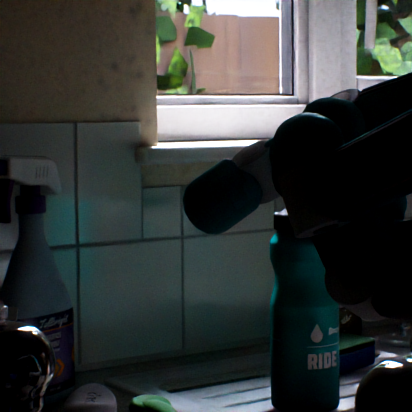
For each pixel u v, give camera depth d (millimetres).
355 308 317
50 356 594
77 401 1139
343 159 293
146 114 1433
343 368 1359
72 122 1367
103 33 1392
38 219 1217
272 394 1206
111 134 1396
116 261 1411
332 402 1190
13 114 1332
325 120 314
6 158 1181
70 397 1154
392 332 1604
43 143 1346
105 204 1398
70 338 1249
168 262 1454
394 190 287
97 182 1390
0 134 1315
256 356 1440
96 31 1386
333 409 1195
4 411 578
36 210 1211
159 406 1064
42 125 1344
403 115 282
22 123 1330
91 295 1395
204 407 1198
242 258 1520
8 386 573
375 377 492
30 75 1341
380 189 287
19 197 1211
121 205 1410
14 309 835
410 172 279
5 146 1319
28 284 1201
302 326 1172
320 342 1176
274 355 1197
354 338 1408
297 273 1173
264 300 1545
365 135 291
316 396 1179
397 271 309
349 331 1548
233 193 378
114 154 1400
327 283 320
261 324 1544
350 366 1370
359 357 1383
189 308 1477
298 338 1174
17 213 1333
